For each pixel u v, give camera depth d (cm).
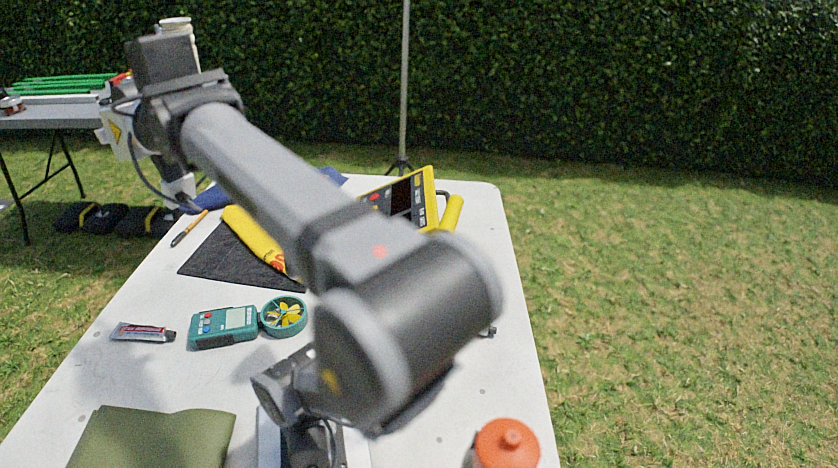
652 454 121.9
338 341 17.7
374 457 50.0
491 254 86.1
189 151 30.5
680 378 146.9
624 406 137.0
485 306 20.3
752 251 219.9
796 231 242.1
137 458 45.6
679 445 124.1
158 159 43.4
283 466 46.1
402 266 19.8
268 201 23.3
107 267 179.8
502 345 66.3
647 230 231.9
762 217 254.2
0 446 44.2
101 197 229.8
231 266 77.7
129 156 42.0
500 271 81.7
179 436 46.7
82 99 155.8
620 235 226.0
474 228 93.6
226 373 58.5
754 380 145.4
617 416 133.7
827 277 202.2
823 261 215.1
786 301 184.6
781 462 116.7
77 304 159.0
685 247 219.7
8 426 111.3
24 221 181.8
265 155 27.0
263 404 40.9
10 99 145.0
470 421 54.9
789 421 129.4
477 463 30.7
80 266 178.6
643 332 166.4
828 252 223.5
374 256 19.8
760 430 127.2
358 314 16.9
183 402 53.8
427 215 75.2
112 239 197.4
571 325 168.6
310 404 33.5
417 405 23.6
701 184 286.1
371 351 16.1
